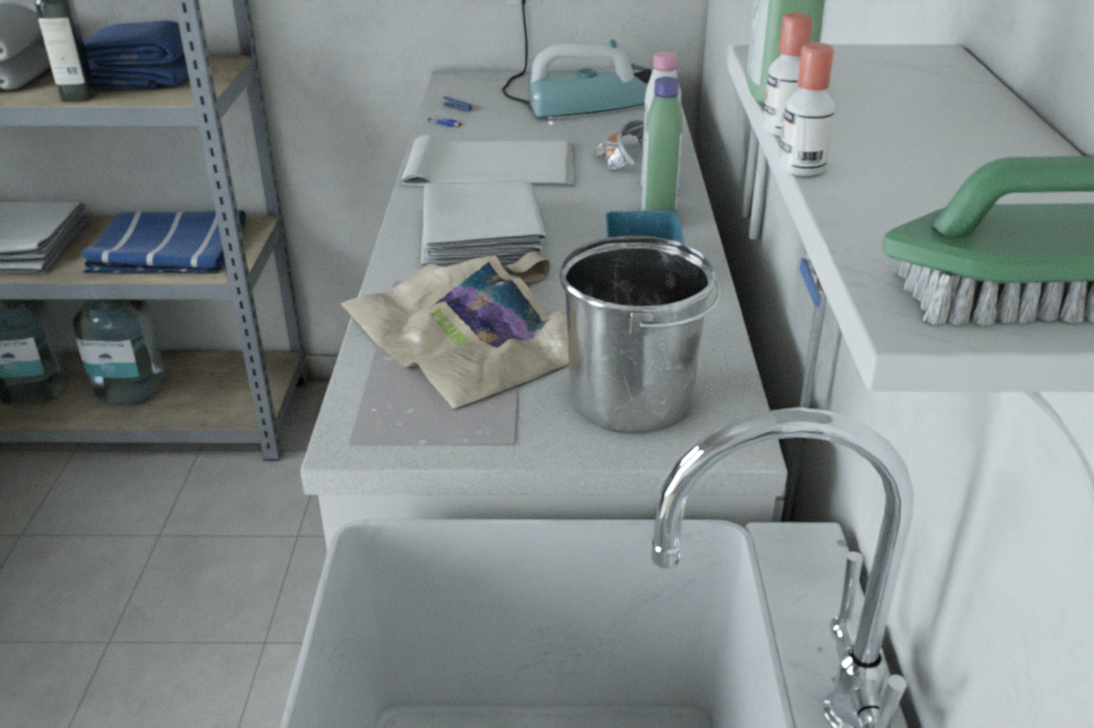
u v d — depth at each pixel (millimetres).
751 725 1134
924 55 871
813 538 1211
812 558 1183
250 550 2437
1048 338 494
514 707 1385
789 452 1579
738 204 2033
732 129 2105
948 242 495
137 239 2575
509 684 1367
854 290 534
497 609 1302
